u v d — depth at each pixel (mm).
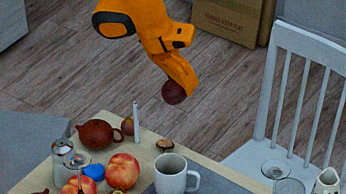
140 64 3875
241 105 3669
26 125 2685
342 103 2572
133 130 2422
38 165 2362
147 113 3635
